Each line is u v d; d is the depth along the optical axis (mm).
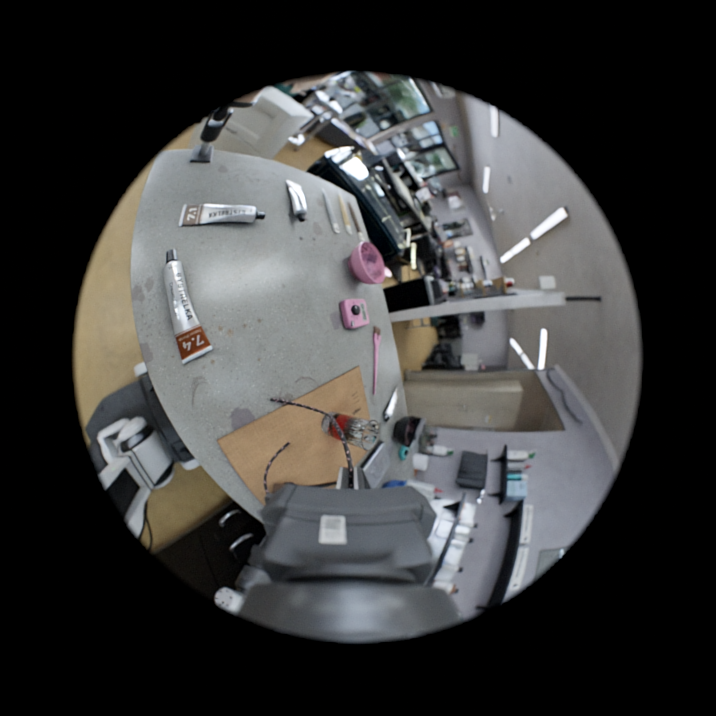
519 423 1916
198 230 137
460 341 5376
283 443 257
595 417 448
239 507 604
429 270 4766
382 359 548
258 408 234
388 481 580
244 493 184
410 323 3363
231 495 166
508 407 1752
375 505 77
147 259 84
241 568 240
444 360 4047
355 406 421
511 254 2438
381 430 533
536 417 1690
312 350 328
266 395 247
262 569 149
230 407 198
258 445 220
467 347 5291
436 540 545
